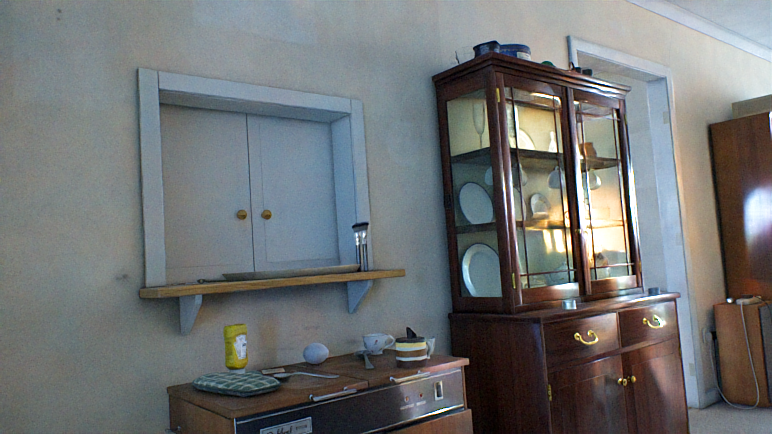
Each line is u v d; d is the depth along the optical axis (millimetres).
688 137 3785
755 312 3470
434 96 2393
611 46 3301
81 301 1520
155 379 1614
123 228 1602
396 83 2272
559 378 1994
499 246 2118
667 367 2442
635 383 2279
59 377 1473
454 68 2256
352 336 2029
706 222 3824
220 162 1931
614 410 2172
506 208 2112
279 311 1867
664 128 3666
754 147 3748
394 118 2247
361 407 1473
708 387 3613
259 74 1907
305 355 1756
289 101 1950
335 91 2088
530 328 1988
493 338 2117
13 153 1459
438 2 2463
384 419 1513
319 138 2181
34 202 1477
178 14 1758
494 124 2132
